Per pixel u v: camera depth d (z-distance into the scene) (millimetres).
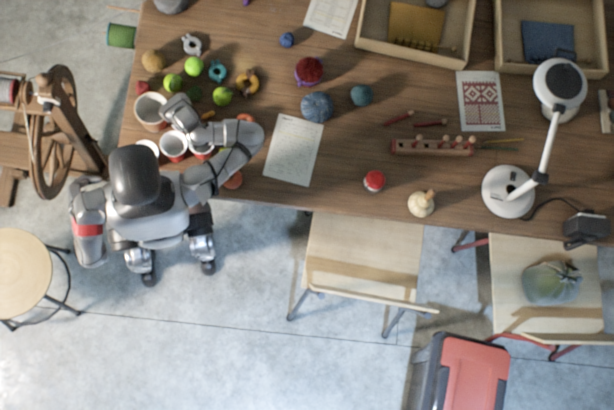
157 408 2717
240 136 1845
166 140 2141
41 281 2356
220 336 2809
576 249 2579
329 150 2270
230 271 2878
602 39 2418
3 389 2677
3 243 2374
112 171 1606
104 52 3060
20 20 3057
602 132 2387
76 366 2725
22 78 2190
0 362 2700
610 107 2402
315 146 2267
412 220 2241
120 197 1605
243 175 2219
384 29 2392
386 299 2130
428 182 2278
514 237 2565
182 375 2757
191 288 2845
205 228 2208
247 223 2936
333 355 2836
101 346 2753
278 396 2775
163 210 1772
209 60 2305
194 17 2338
